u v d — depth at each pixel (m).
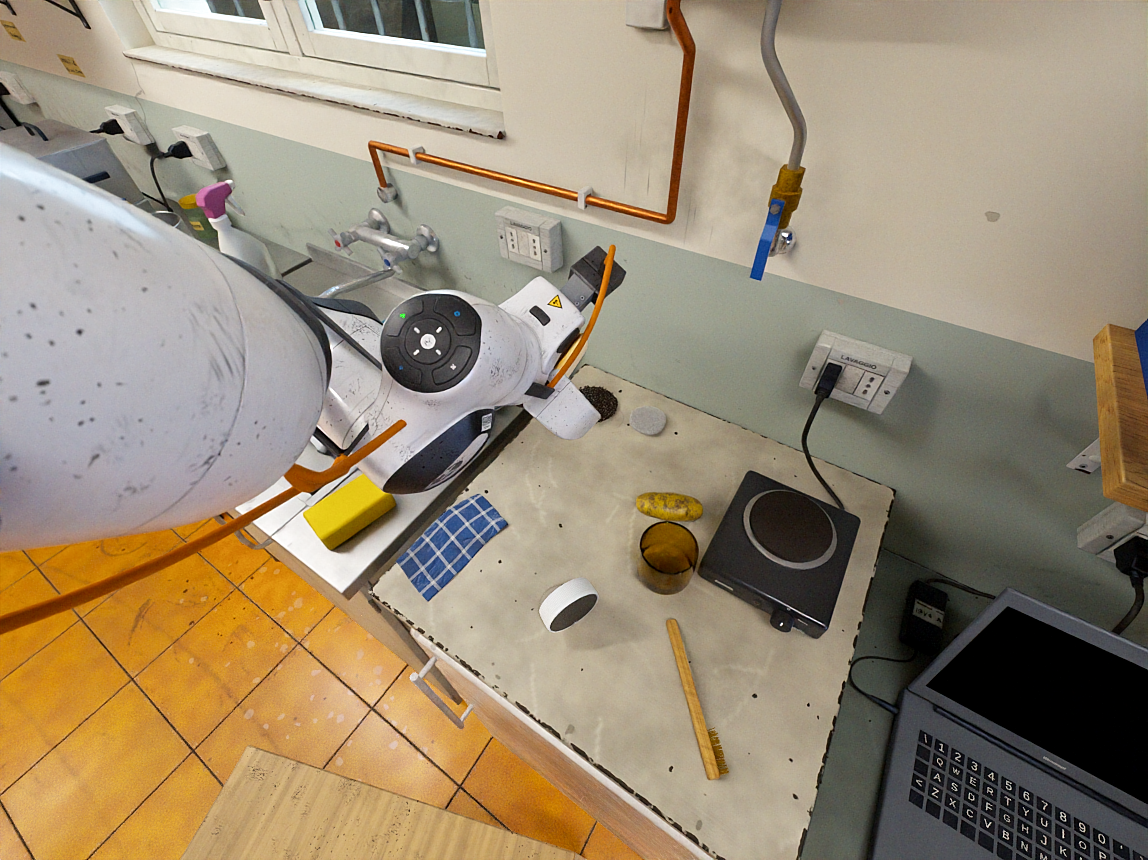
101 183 1.267
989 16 0.425
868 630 0.791
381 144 0.907
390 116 0.877
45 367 0.104
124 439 0.124
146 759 1.330
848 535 0.682
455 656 0.636
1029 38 0.420
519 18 0.644
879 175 0.540
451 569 0.713
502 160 0.805
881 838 0.605
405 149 0.885
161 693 1.439
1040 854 0.591
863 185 0.554
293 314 0.204
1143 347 0.473
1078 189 0.463
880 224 0.569
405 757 1.320
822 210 0.593
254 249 1.126
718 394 0.875
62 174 0.125
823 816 0.637
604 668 0.622
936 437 0.701
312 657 1.497
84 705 1.422
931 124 0.490
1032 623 0.572
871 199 0.559
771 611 0.640
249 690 1.439
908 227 0.556
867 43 0.478
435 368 0.332
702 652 0.633
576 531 0.754
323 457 1.108
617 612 0.669
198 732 1.370
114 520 0.141
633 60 0.601
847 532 0.685
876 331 0.651
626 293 0.842
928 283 0.581
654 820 0.582
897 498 0.806
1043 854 0.591
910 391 0.678
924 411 0.686
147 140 1.431
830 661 0.622
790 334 0.722
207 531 1.800
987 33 0.432
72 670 1.487
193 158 1.308
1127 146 0.429
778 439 0.865
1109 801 0.617
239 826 0.530
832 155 0.552
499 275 0.992
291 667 1.479
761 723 0.578
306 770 0.562
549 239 0.812
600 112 0.665
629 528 0.755
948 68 0.458
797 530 0.675
